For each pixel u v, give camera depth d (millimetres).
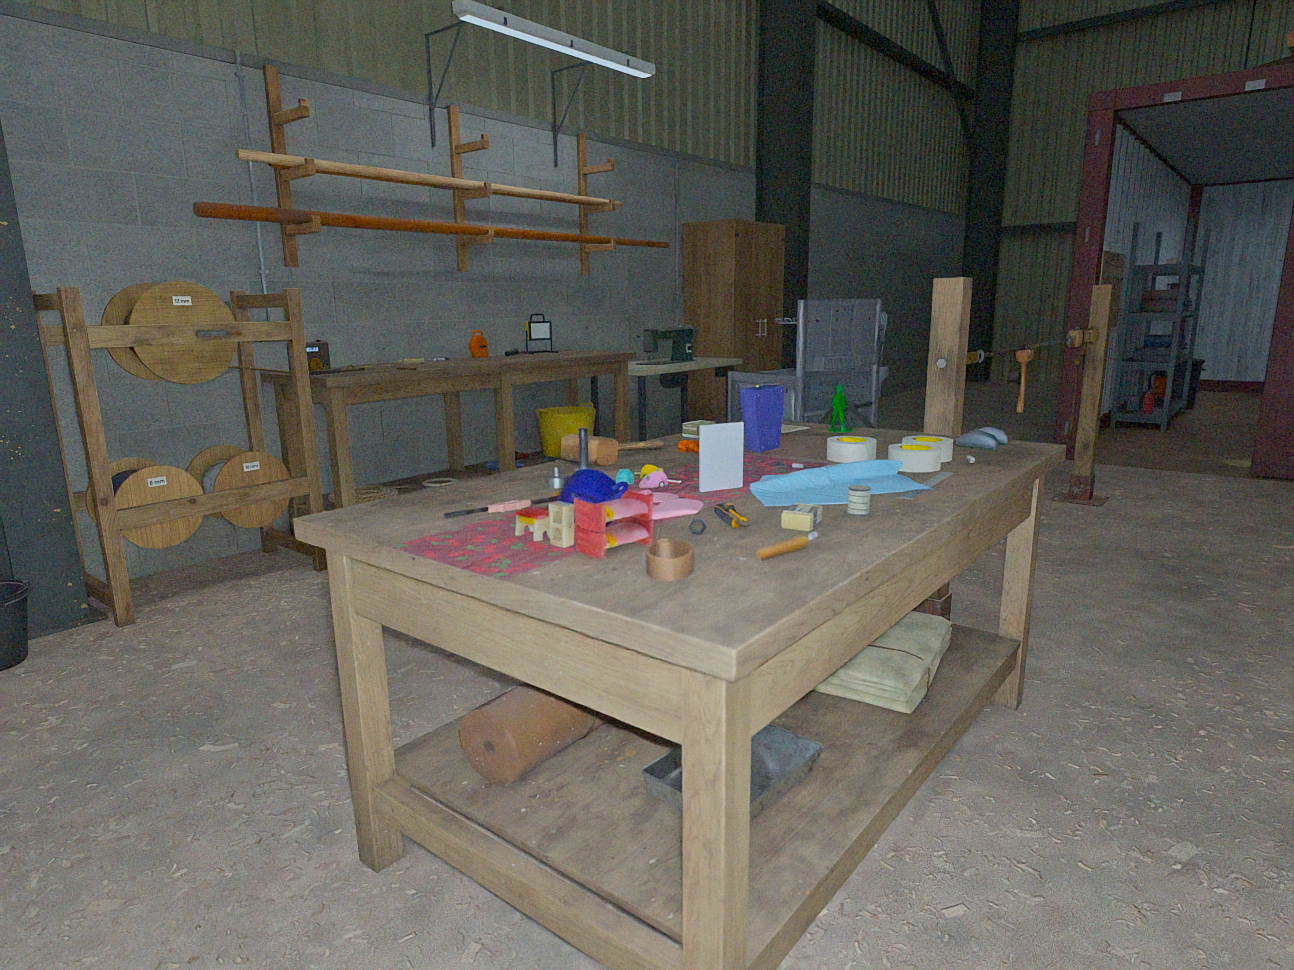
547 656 1280
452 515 1597
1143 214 7722
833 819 1565
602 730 1905
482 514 1628
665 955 1267
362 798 1741
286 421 4085
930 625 2267
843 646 1364
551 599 1169
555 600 1164
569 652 1245
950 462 2077
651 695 1150
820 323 3659
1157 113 6116
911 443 2071
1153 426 7648
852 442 2087
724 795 1085
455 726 1933
